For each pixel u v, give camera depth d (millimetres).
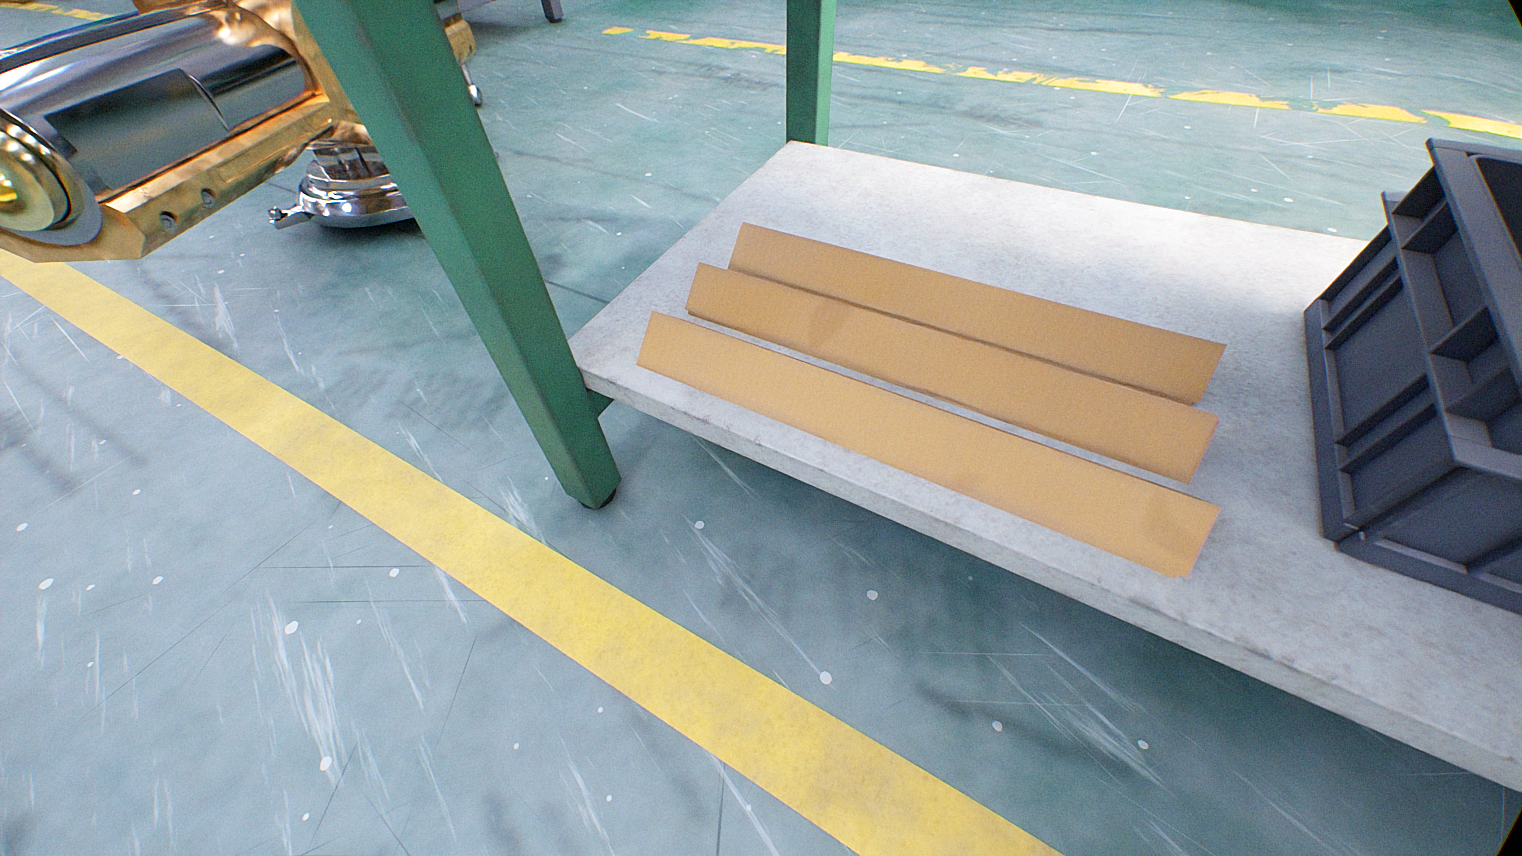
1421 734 313
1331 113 1191
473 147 357
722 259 632
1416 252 394
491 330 450
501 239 400
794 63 750
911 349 480
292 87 849
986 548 398
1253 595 353
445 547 638
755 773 475
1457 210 356
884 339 489
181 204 673
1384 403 367
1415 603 346
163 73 680
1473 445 291
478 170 365
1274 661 331
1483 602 344
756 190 732
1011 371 449
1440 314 353
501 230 397
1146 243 604
